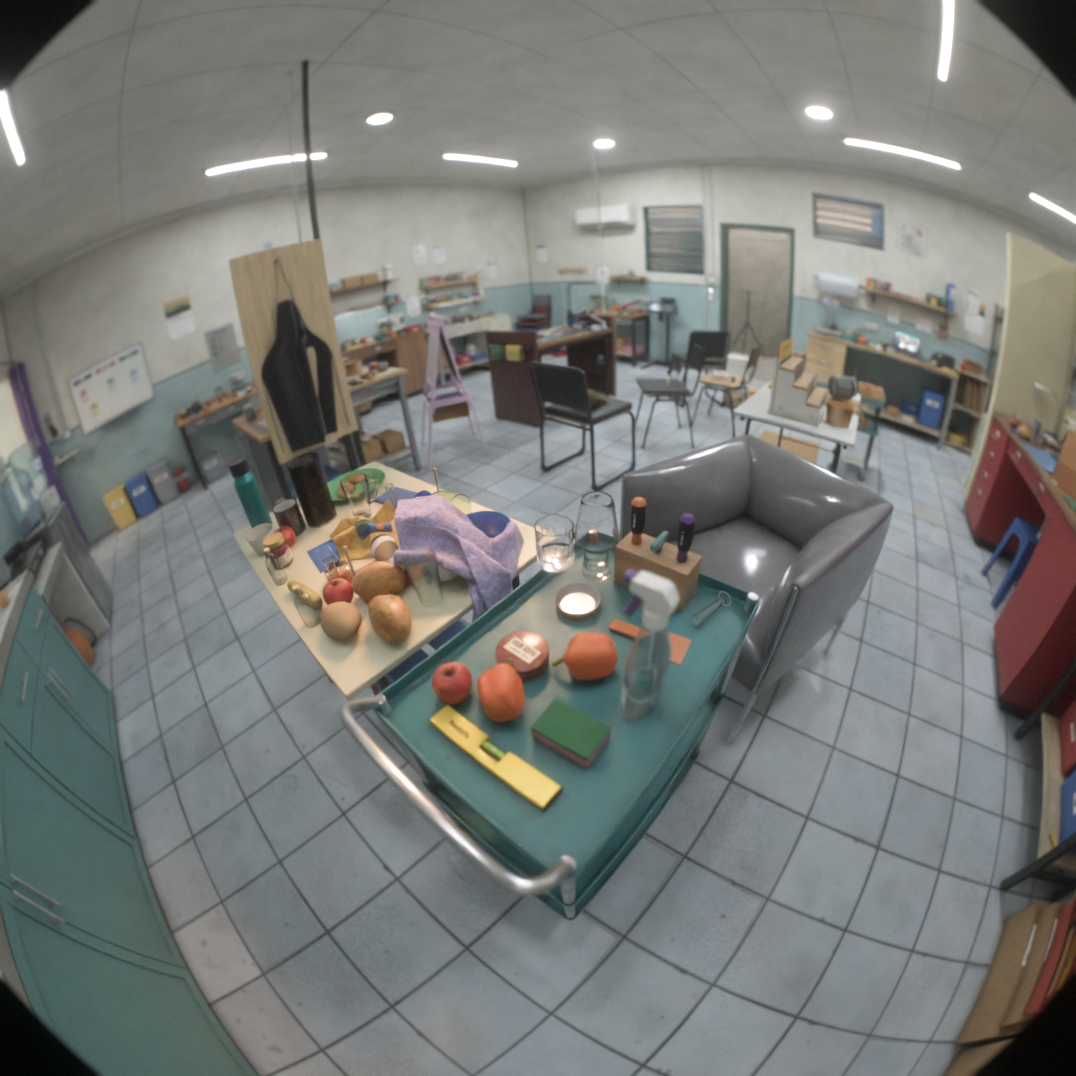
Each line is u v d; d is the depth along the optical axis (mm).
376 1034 518
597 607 830
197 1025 293
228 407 3463
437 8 892
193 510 3174
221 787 1147
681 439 3396
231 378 3751
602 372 4459
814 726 1240
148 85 527
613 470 2988
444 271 5303
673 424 3695
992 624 1354
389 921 839
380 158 3194
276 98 1346
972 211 1862
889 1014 298
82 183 893
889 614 1594
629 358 6148
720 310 4835
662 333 5576
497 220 5555
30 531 1224
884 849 786
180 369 3246
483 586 873
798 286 3973
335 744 1359
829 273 3480
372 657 757
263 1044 376
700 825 1041
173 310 2924
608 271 5579
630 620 793
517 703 605
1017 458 1328
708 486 1412
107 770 959
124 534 2976
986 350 2601
